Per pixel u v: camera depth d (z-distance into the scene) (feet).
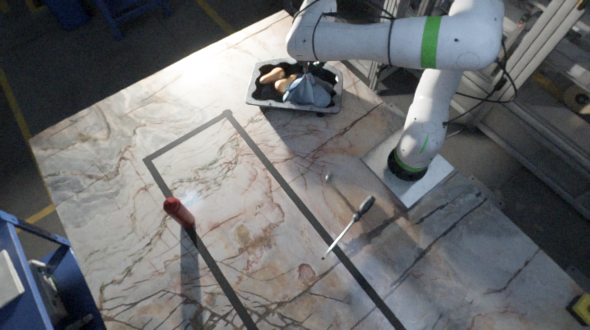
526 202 7.072
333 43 2.824
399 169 4.010
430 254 3.712
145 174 4.152
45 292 4.298
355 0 10.181
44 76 8.650
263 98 4.728
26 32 9.452
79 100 8.275
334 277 3.588
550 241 6.670
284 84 4.578
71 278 4.650
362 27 2.751
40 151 4.296
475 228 3.857
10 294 3.363
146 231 3.808
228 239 3.775
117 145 4.348
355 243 3.766
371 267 3.641
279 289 3.525
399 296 3.500
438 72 3.405
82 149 4.315
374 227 3.856
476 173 7.395
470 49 2.345
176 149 4.327
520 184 7.274
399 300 3.481
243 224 3.860
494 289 3.535
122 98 4.718
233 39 5.294
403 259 3.684
